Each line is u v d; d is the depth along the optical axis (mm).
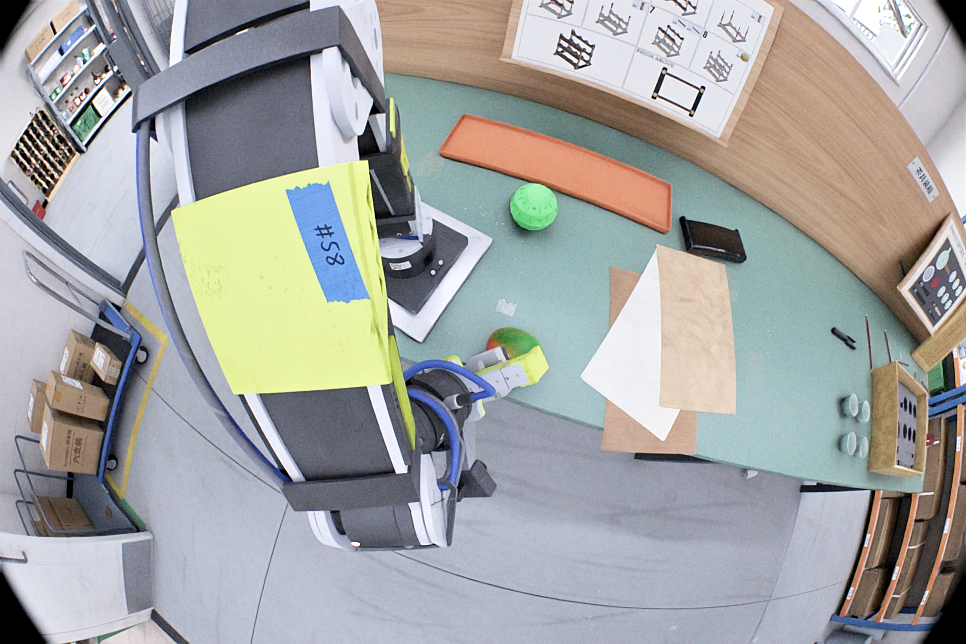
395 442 130
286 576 907
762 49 326
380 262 120
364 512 151
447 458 297
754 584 915
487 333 485
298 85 74
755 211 628
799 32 261
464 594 955
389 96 677
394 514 152
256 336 101
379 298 112
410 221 346
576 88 617
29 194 1146
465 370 236
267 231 87
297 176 83
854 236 521
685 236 561
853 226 502
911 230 352
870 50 740
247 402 113
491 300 504
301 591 891
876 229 450
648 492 1118
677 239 570
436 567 996
